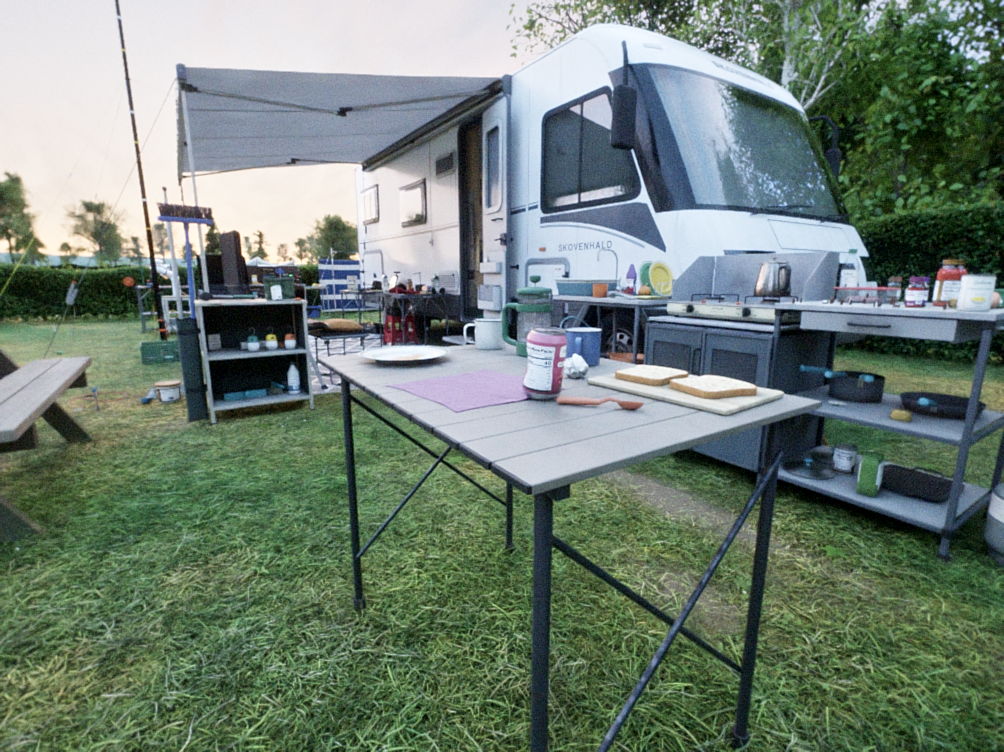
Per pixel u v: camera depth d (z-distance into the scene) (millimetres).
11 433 1478
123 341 6484
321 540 1671
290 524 1759
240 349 3197
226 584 1417
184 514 1835
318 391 3808
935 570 1492
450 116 5082
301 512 1879
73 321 9030
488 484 2115
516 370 1059
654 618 1298
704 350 2167
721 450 2154
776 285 2105
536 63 3954
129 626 1263
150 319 9652
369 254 7843
